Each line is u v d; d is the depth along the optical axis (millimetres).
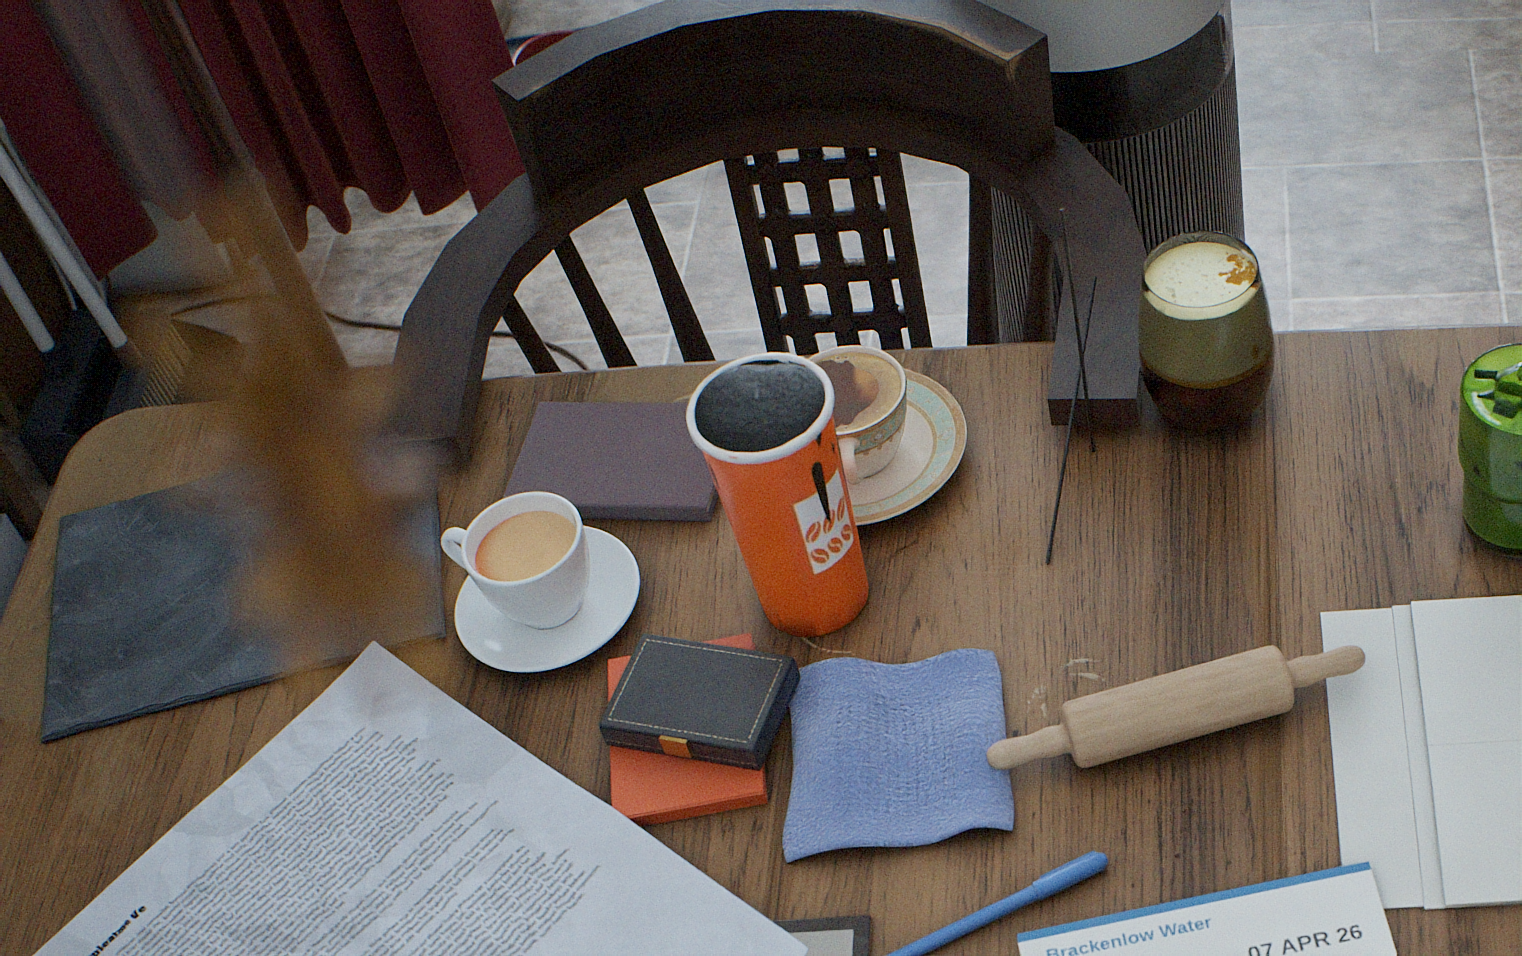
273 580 168
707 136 1659
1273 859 1315
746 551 1374
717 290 2737
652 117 1640
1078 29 1662
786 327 1830
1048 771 1362
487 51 2416
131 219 2604
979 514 1479
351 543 178
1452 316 2611
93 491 1571
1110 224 1565
